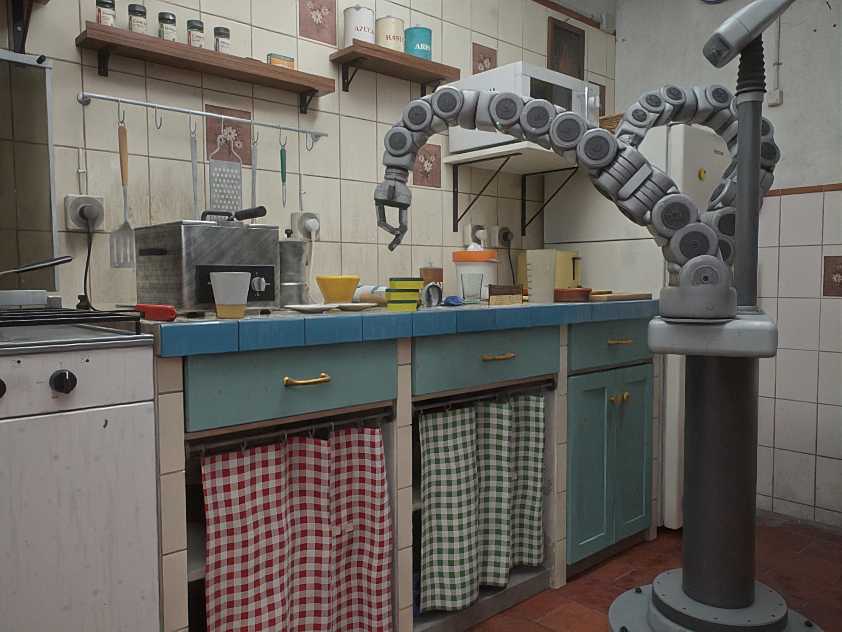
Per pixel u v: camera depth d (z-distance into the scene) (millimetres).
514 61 2734
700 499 1702
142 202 1770
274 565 1428
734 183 1882
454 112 1598
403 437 1643
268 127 2007
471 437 1820
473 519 1808
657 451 2479
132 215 1755
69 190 1654
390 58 2138
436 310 1672
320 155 2132
